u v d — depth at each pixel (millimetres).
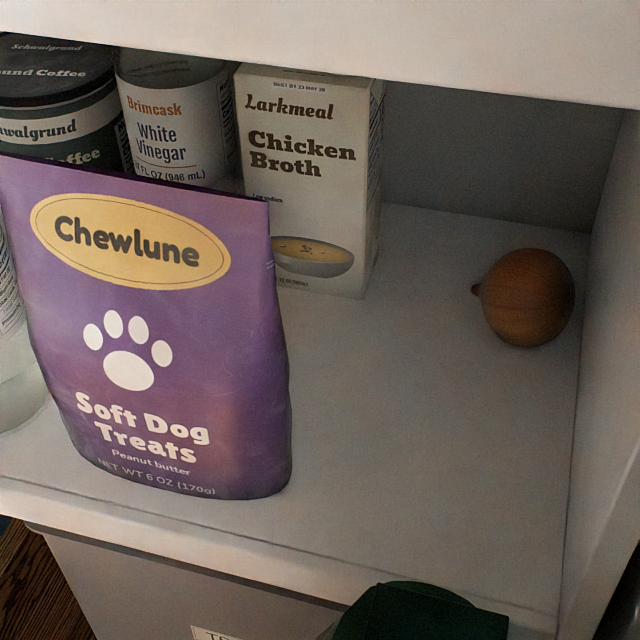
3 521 1009
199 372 449
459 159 715
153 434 495
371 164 592
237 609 662
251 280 418
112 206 420
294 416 583
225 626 693
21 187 432
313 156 581
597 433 459
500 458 554
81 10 277
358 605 417
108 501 536
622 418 388
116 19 276
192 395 459
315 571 498
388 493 535
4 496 546
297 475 547
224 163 649
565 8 232
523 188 717
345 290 663
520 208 731
